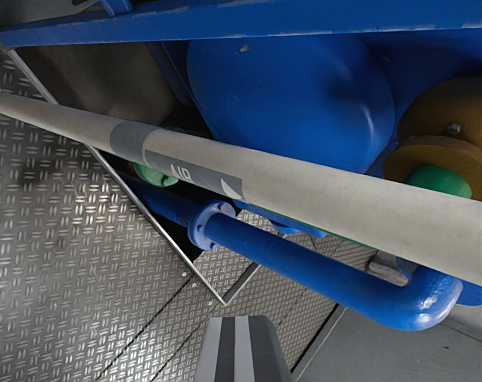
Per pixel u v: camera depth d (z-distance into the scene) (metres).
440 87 0.534
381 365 1.759
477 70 0.574
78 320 0.986
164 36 0.353
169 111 1.727
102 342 1.056
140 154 0.289
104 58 1.464
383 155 0.844
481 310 1.814
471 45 0.560
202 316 1.319
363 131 0.709
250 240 0.865
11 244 0.824
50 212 0.864
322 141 0.784
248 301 1.485
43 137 0.813
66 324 0.965
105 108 1.517
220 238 0.927
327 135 0.763
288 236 1.562
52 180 0.849
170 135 0.275
